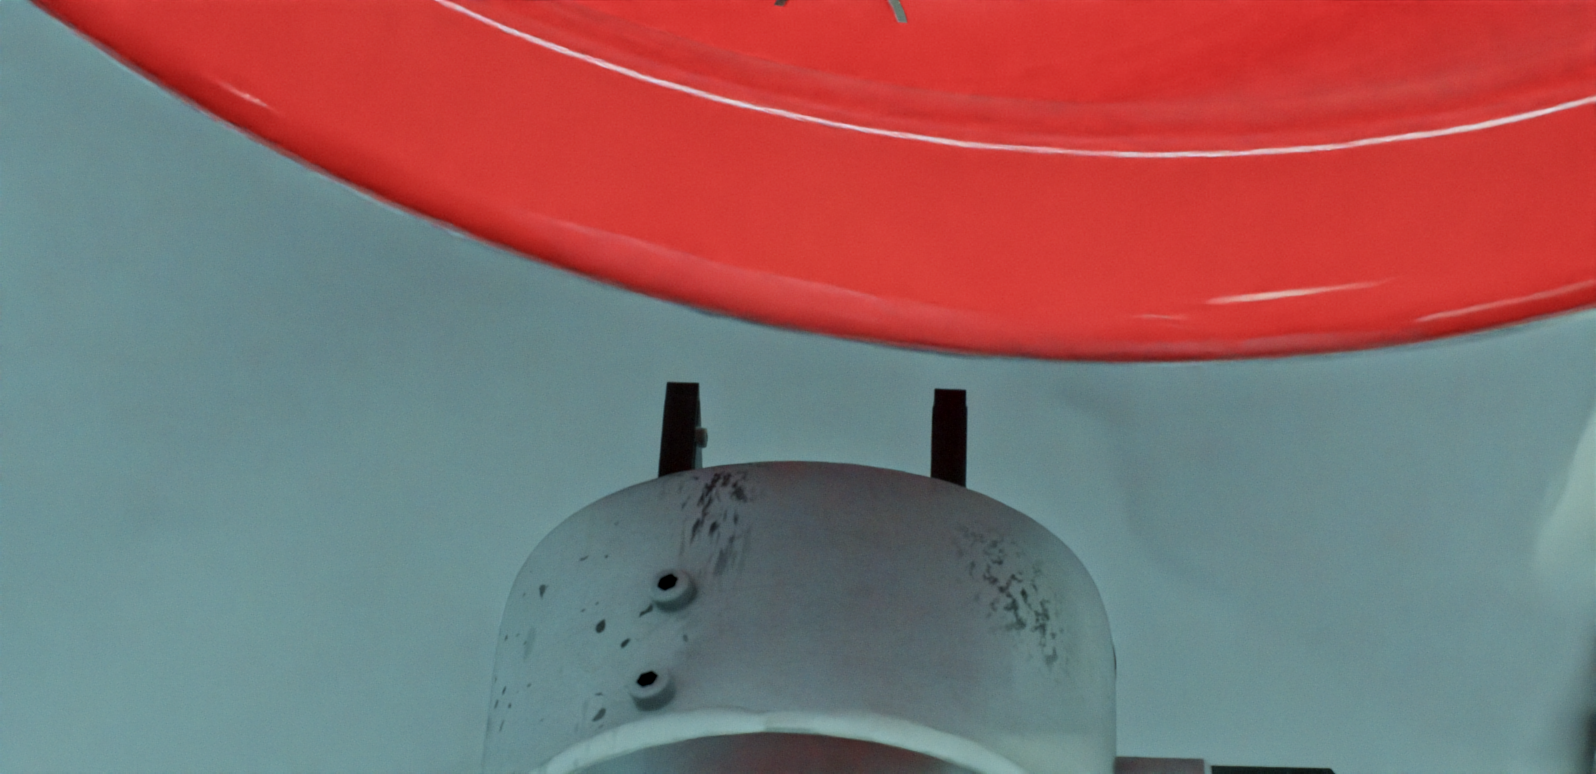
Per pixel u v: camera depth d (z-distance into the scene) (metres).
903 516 0.496
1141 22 0.591
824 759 0.452
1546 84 0.330
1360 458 0.603
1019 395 0.602
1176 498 0.602
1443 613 0.603
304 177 0.600
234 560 0.599
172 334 0.599
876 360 0.602
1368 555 0.603
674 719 0.459
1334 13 0.574
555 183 0.326
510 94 0.326
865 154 0.326
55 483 0.599
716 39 0.587
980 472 0.602
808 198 0.326
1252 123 0.330
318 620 0.599
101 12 0.326
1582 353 0.604
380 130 0.326
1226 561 0.602
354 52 0.326
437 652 0.599
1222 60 0.577
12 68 0.599
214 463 0.599
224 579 0.599
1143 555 0.602
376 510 0.600
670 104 0.326
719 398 0.601
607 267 0.327
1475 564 0.603
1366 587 0.603
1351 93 0.339
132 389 0.599
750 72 0.331
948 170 0.327
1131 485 0.602
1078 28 0.592
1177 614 0.602
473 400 0.600
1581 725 0.603
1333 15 0.571
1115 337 0.328
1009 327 0.327
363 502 0.600
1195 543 0.602
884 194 0.326
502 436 0.600
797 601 0.485
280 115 0.326
